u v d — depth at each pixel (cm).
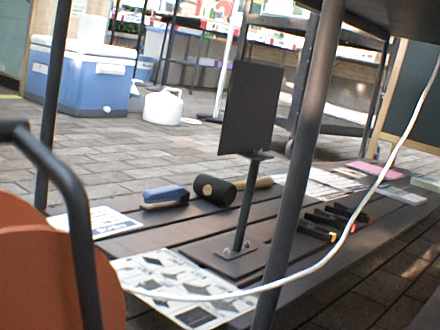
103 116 255.6
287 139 299.6
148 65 495.6
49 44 250.5
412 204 143.0
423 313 73.1
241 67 74.1
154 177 165.9
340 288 106.0
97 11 302.1
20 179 136.2
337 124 255.3
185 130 265.1
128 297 86.3
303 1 139.1
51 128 84.5
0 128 37.8
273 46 696.9
